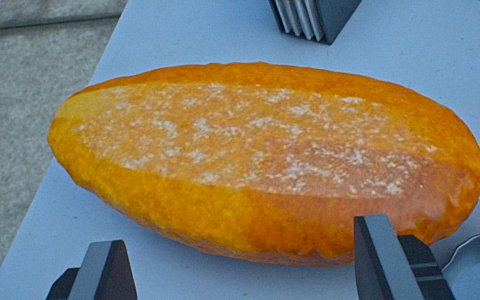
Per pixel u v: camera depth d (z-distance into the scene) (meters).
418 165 0.311
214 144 0.339
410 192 0.305
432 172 0.310
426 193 0.305
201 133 0.345
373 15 0.487
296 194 0.314
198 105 0.356
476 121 0.401
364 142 0.320
